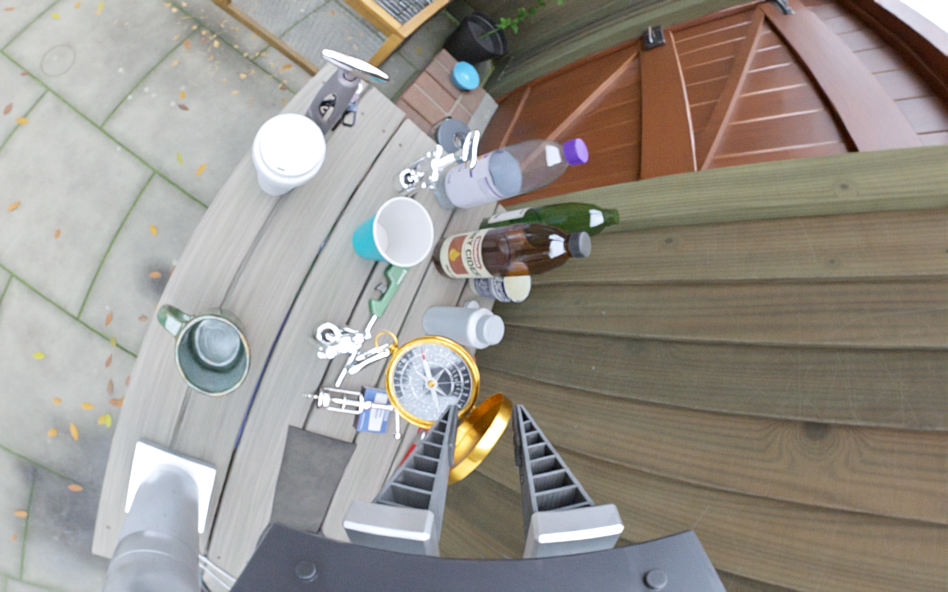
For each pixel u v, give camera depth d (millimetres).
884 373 149
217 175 855
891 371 142
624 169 707
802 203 292
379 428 473
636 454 352
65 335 476
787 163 324
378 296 505
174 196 754
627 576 51
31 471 305
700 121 584
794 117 385
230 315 308
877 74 226
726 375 317
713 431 297
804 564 125
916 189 141
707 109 579
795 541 148
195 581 139
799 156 362
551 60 1191
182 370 230
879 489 104
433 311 546
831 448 169
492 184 471
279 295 401
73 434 446
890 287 169
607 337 494
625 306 490
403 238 481
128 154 620
